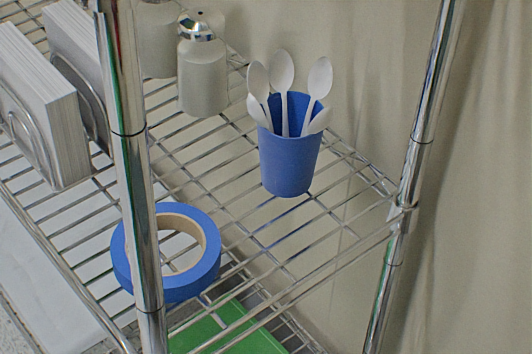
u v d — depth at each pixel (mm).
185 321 1316
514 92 757
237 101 1017
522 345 918
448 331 1025
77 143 877
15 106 907
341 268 880
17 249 1399
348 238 1119
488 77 775
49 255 882
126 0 456
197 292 813
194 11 916
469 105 812
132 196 577
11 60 859
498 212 850
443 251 957
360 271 1133
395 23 845
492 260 893
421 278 1020
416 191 883
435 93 781
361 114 965
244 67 1135
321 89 868
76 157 888
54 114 831
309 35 977
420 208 955
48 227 1433
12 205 929
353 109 973
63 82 837
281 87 876
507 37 734
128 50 487
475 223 887
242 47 1115
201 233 840
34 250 1398
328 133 1040
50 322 1302
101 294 1340
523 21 711
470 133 829
